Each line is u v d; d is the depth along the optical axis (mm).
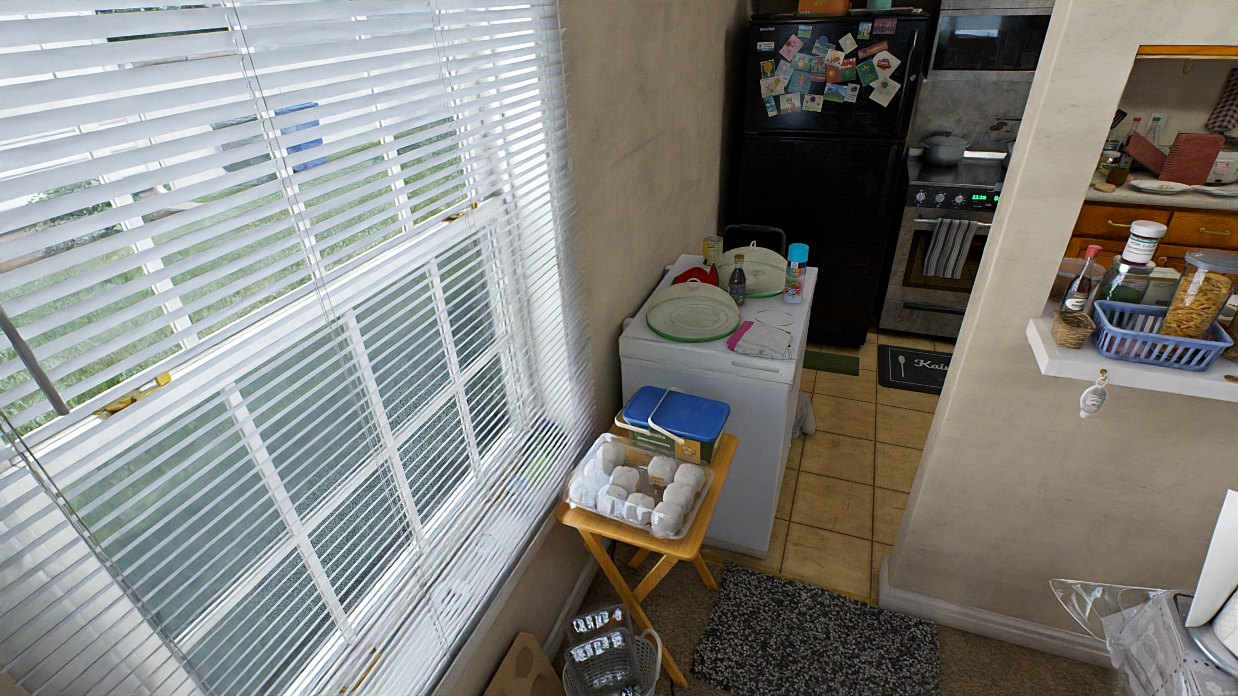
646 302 2054
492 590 1338
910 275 3196
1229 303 1330
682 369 1820
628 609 1654
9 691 529
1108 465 1426
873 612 1919
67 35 470
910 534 1759
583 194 1546
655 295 2098
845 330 3217
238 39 602
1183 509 1410
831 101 2674
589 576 2056
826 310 3199
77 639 569
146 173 535
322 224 740
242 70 617
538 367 1667
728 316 1818
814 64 2622
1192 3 965
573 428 1641
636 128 1832
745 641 1863
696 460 1608
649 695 1551
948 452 1573
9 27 430
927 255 3049
